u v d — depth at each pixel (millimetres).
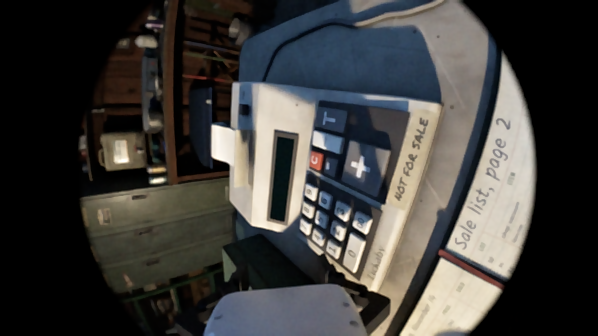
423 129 149
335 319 111
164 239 1561
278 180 263
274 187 267
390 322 220
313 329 102
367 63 210
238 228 548
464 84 146
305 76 284
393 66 189
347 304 127
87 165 1238
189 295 2434
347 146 201
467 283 145
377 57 200
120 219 1301
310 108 231
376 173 173
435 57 159
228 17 1712
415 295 195
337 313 116
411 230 194
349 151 192
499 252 128
